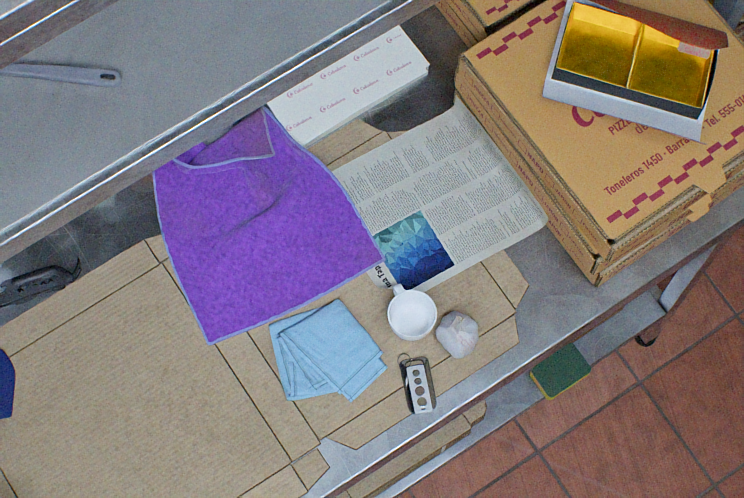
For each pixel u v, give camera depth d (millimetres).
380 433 1849
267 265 1918
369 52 1999
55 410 1857
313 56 1475
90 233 1939
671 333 2831
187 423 1852
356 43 1506
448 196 1953
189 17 1485
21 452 1839
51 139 1440
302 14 1486
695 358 2814
